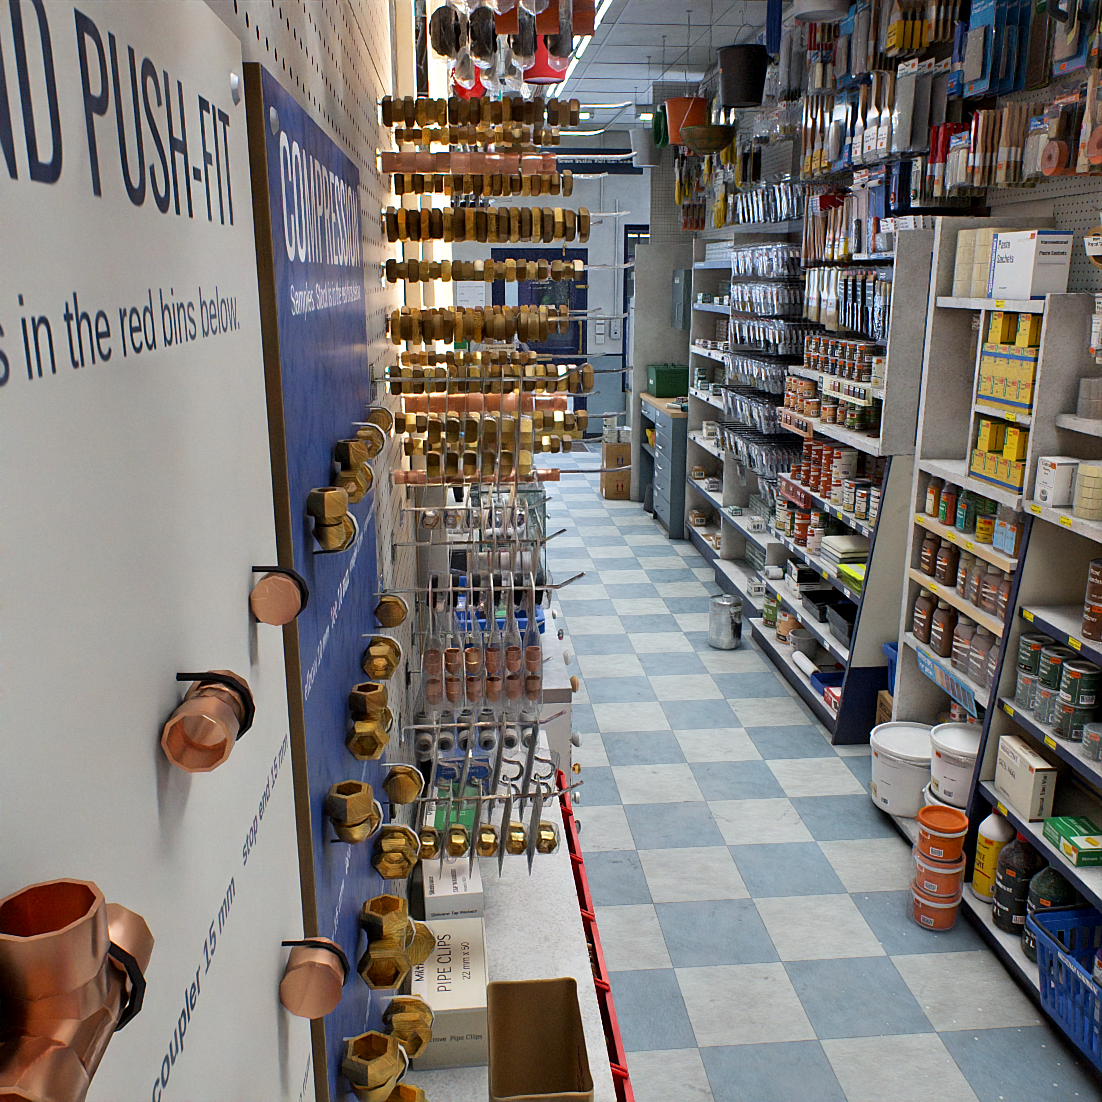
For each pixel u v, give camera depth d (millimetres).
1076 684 2605
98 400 225
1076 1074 2433
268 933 398
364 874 761
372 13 1190
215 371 333
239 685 283
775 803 3683
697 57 7218
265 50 503
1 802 174
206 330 322
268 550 416
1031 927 2518
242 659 363
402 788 921
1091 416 2638
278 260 455
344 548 536
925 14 3681
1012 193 3492
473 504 4259
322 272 603
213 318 332
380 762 921
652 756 4044
